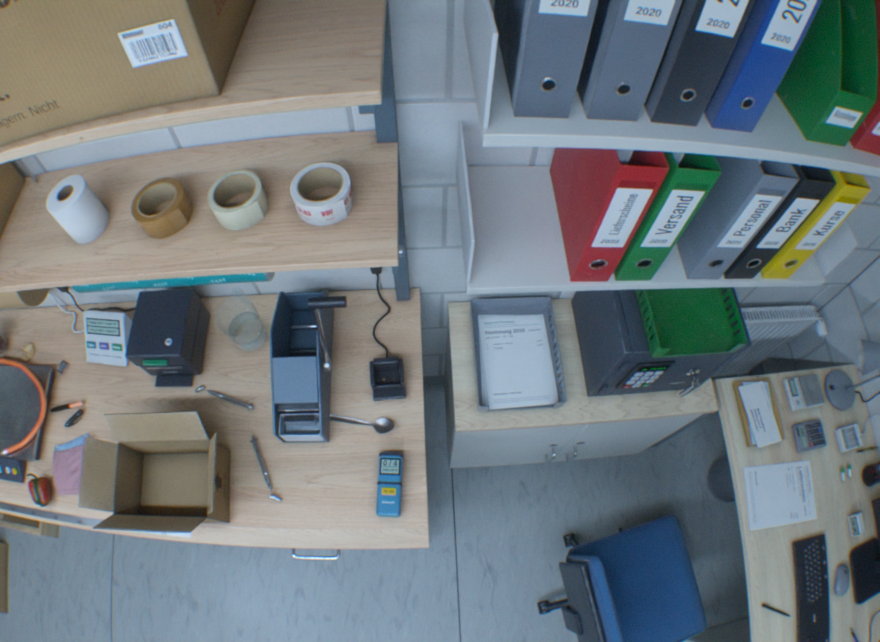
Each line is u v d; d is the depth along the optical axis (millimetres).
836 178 693
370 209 873
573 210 904
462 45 805
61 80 455
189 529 1004
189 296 1347
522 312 1611
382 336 1468
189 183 911
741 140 613
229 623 1844
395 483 1240
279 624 1855
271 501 1252
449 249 1375
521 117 615
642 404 1474
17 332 1469
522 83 565
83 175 937
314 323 1467
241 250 836
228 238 848
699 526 2024
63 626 1749
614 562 1560
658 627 1450
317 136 959
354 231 852
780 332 1773
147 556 1954
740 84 545
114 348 1401
